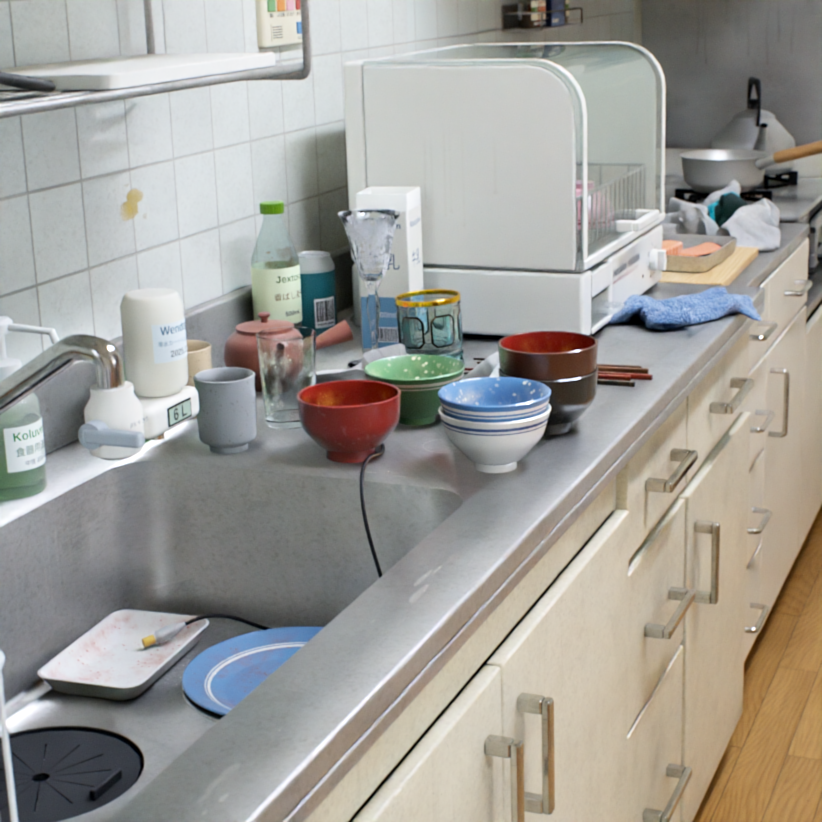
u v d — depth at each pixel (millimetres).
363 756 1202
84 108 1760
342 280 2378
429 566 1357
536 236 2098
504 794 1480
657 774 2101
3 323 1538
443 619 1247
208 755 1040
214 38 2012
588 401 1707
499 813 1467
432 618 1248
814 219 3391
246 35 2088
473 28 2870
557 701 1618
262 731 1071
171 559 1713
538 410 1572
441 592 1299
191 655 1628
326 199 2349
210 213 2035
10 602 1519
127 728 1474
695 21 3826
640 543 1915
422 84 2104
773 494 2987
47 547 1569
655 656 2037
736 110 3844
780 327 2919
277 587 1671
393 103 2127
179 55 1719
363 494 1586
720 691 2462
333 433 1617
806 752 2701
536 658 1539
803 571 3497
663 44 3870
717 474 2309
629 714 1929
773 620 3244
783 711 2851
